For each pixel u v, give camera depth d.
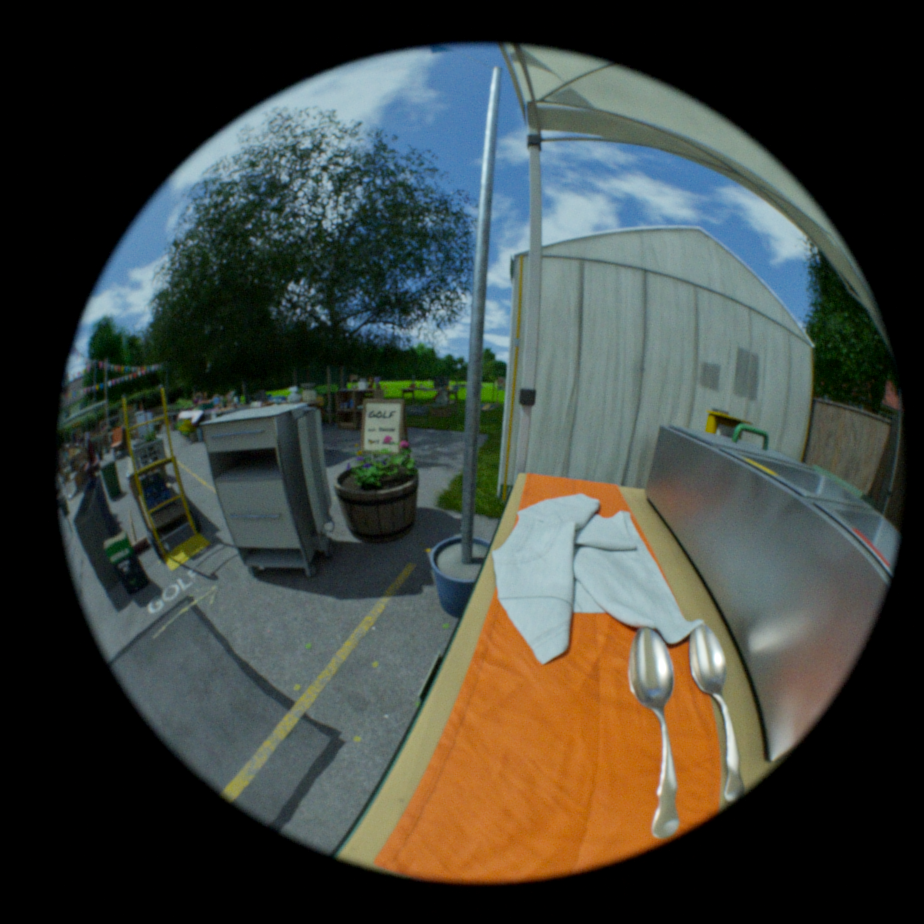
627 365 1.605
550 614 0.205
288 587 0.994
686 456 0.324
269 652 0.618
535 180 0.387
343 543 1.436
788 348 1.013
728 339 1.266
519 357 1.794
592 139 0.266
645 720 0.098
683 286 1.261
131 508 0.898
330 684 0.593
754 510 0.161
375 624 0.920
